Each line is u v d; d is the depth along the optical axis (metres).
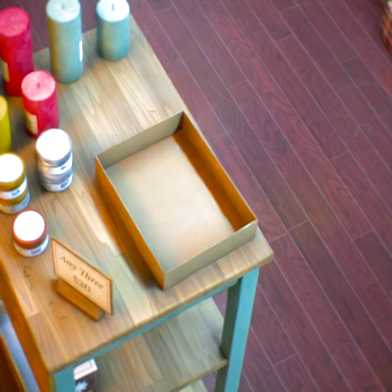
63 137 1.701
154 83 1.892
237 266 1.672
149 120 1.840
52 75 1.885
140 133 1.759
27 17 1.761
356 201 2.773
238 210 1.724
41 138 1.697
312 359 2.486
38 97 1.724
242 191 2.769
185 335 1.980
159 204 1.732
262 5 3.195
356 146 2.886
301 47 3.099
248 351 2.489
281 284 2.606
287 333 2.524
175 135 1.821
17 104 1.843
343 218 2.738
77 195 1.734
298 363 2.478
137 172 1.768
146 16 3.135
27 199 1.710
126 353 1.949
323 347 2.507
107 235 1.691
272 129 2.902
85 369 1.818
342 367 2.478
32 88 1.736
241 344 1.925
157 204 1.731
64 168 1.701
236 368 1.995
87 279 1.560
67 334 1.580
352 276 2.632
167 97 1.874
